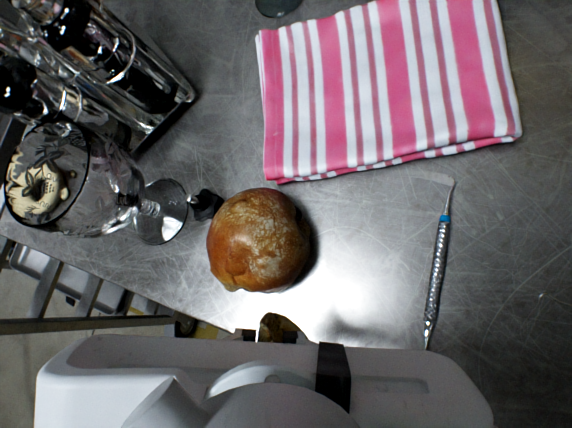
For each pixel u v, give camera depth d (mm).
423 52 364
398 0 372
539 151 325
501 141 328
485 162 338
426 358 208
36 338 1632
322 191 385
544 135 326
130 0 538
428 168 354
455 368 198
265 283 343
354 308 351
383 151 350
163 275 429
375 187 367
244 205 345
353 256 361
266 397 118
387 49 379
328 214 378
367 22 387
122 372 149
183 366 180
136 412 112
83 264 471
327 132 382
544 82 335
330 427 110
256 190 363
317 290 366
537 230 314
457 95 342
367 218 364
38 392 149
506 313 310
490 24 345
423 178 354
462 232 333
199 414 112
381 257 352
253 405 114
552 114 328
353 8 387
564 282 301
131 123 464
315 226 380
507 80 329
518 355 301
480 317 316
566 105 325
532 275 309
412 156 352
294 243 342
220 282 370
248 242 331
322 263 370
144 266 440
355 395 163
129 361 181
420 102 354
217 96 453
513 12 356
